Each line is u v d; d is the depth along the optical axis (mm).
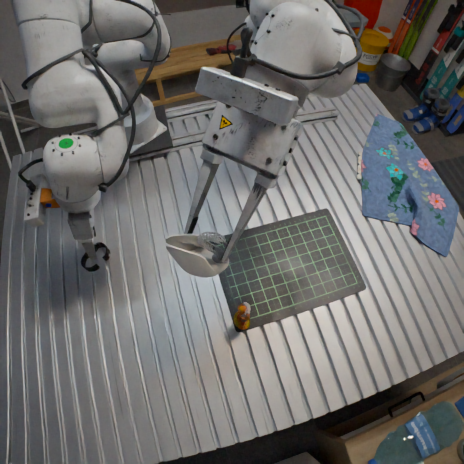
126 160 426
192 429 540
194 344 608
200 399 557
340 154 843
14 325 613
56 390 555
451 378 1078
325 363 589
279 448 1112
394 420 767
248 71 305
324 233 723
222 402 555
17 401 539
